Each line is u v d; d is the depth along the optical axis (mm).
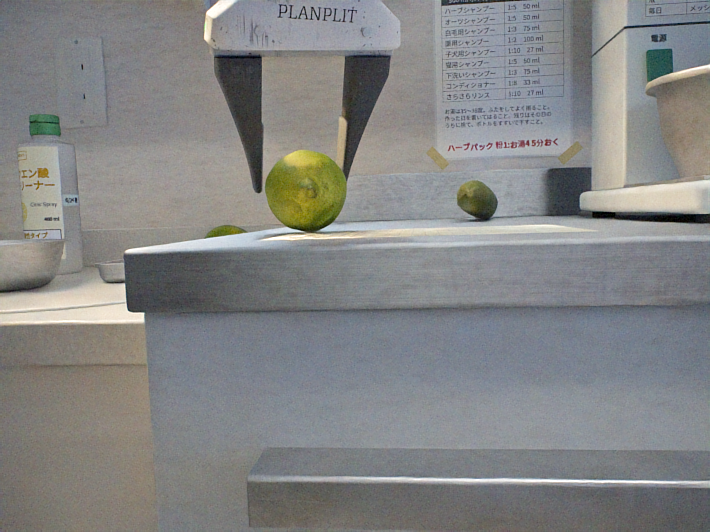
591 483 262
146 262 292
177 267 291
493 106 813
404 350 299
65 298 523
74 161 776
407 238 315
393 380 301
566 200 796
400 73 822
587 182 791
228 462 314
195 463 315
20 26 868
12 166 889
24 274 580
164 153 865
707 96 415
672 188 411
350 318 300
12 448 435
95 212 883
